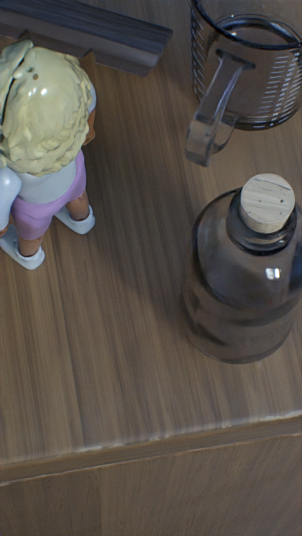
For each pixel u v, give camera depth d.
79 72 0.371
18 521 0.542
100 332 0.472
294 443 0.499
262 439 0.486
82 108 0.373
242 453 0.499
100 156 0.496
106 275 0.480
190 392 0.465
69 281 0.478
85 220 0.474
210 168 0.496
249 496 0.582
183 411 0.463
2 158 0.374
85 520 0.566
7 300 0.475
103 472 0.487
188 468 0.507
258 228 0.385
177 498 0.557
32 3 0.416
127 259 0.482
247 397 0.465
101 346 0.470
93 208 0.489
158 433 0.460
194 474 0.519
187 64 0.511
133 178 0.493
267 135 0.502
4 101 0.357
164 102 0.505
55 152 0.374
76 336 0.471
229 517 0.622
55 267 0.480
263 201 0.381
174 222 0.488
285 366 0.470
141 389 0.465
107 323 0.473
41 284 0.478
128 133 0.500
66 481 0.490
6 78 0.355
